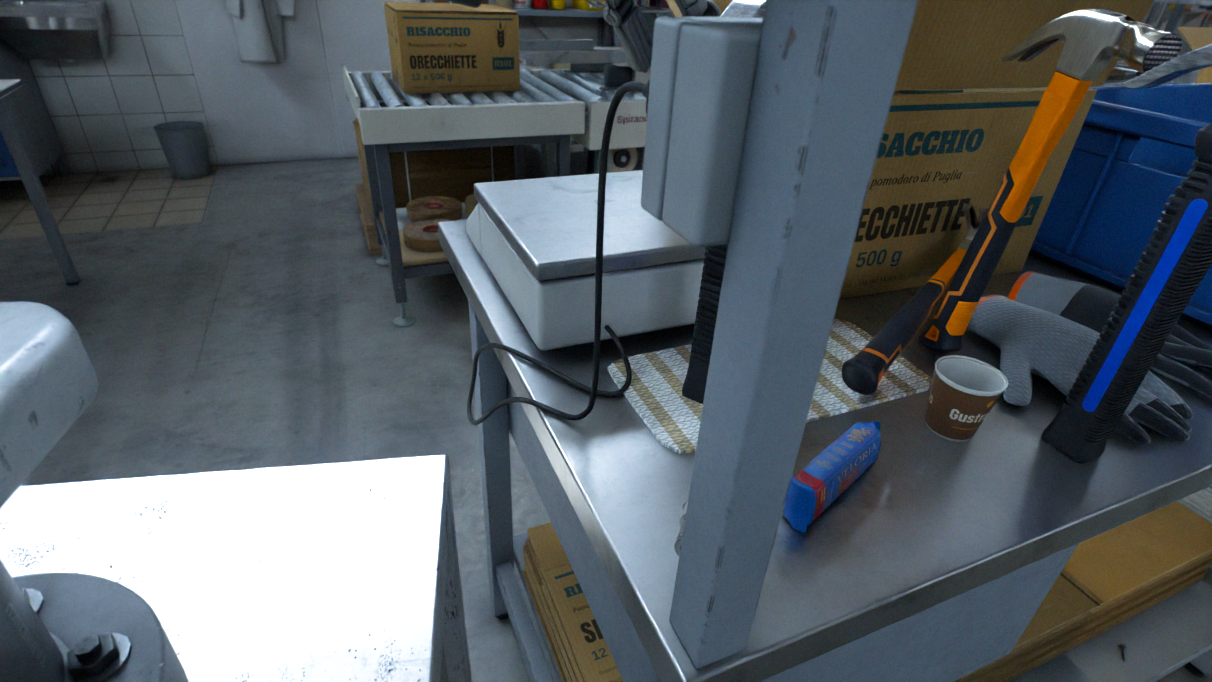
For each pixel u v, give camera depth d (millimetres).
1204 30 1431
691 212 258
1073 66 518
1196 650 1139
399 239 2194
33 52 3105
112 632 298
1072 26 518
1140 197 803
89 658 278
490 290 762
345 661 339
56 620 302
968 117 717
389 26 2176
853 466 483
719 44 223
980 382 567
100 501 424
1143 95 968
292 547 400
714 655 367
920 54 638
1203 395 644
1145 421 584
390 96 2075
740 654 378
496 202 705
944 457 541
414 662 340
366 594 374
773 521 321
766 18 220
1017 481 520
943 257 820
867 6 196
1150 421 581
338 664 337
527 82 2538
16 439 235
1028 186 572
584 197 734
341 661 339
